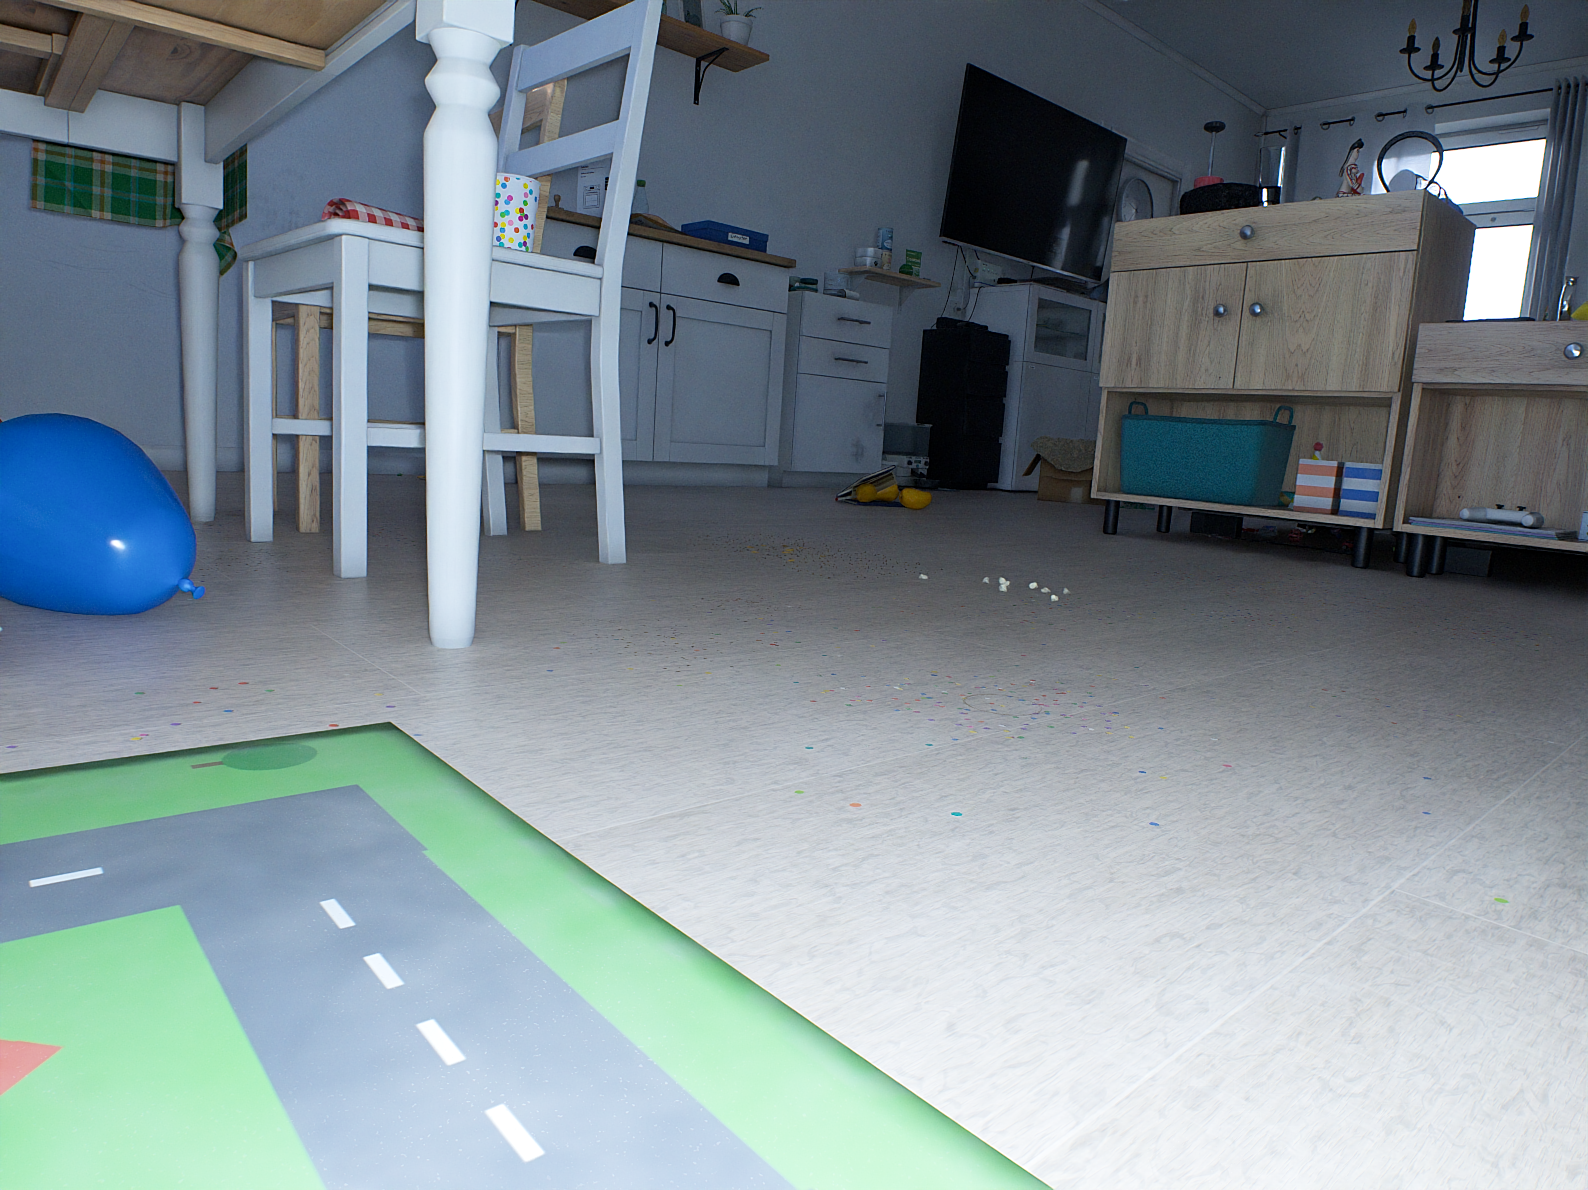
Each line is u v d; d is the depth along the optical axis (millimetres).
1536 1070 372
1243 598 1669
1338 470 2417
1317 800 672
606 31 1550
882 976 417
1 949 378
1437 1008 414
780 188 4343
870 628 1188
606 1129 308
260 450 1541
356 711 732
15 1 1239
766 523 2463
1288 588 1850
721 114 4082
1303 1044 384
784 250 4412
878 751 722
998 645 1136
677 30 3682
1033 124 5114
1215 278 2516
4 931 391
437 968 392
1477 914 507
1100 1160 314
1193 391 2599
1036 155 5192
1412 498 2230
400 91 3243
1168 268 2609
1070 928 470
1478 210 6327
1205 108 6578
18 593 933
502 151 1747
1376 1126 336
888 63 4645
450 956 401
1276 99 6860
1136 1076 359
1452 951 466
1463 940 478
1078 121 5342
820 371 4133
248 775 579
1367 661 1182
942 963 431
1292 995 420
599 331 1505
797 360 4069
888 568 1754
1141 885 522
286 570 1324
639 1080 333
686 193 4033
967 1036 378
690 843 540
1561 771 773
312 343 1674
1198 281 2550
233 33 1110
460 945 410
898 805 617
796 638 1102
